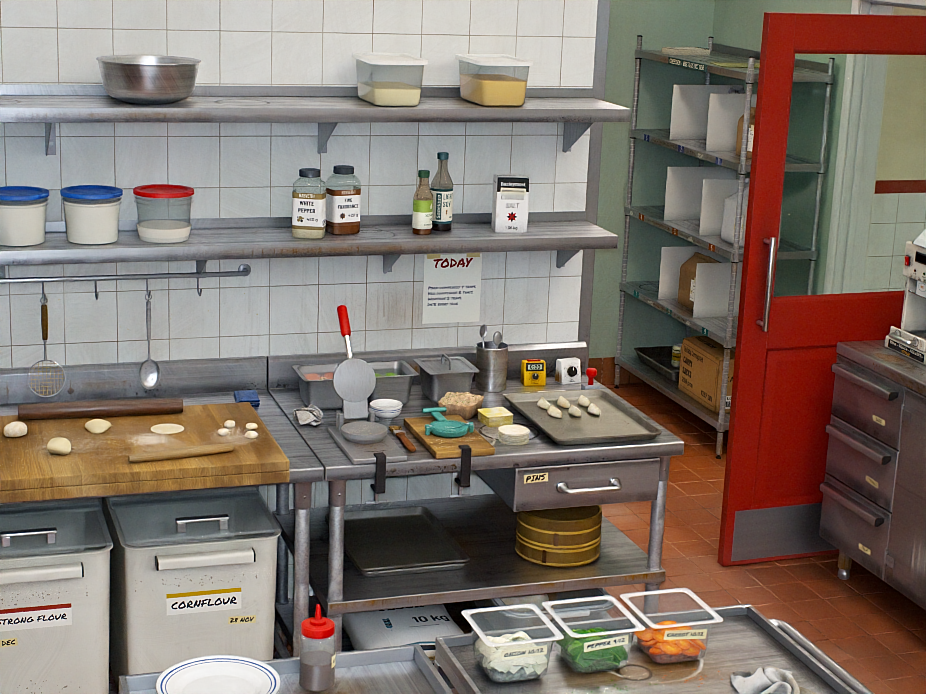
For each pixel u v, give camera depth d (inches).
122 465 163.30
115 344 189.40
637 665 130.05
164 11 181.56
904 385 214.41
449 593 178.27
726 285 298.26
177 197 178.20
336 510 171.72
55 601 165.03
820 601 229.27
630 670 129.24
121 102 175.73
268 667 121.78
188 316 191.34
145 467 163.00
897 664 210.36
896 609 227.66
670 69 319.02
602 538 195.47
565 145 199.99
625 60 315.49
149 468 162.76
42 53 178.52
